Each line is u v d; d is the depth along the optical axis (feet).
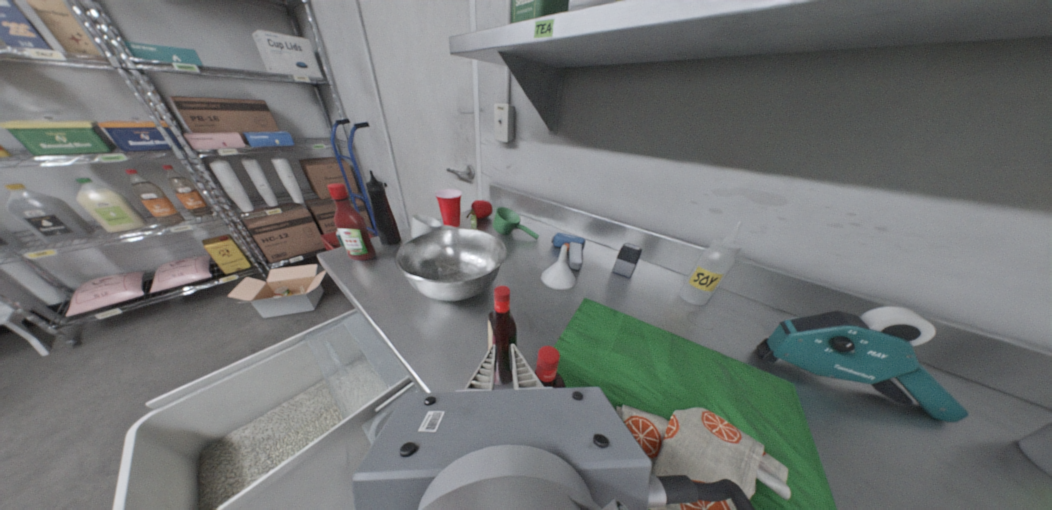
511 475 0.244
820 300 1.669
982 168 1.175
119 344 4.687
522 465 0.256
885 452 1.065
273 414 2.247
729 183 1.806
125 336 4.844
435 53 3.304
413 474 0.286
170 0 4.629
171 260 5.943
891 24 0.945
